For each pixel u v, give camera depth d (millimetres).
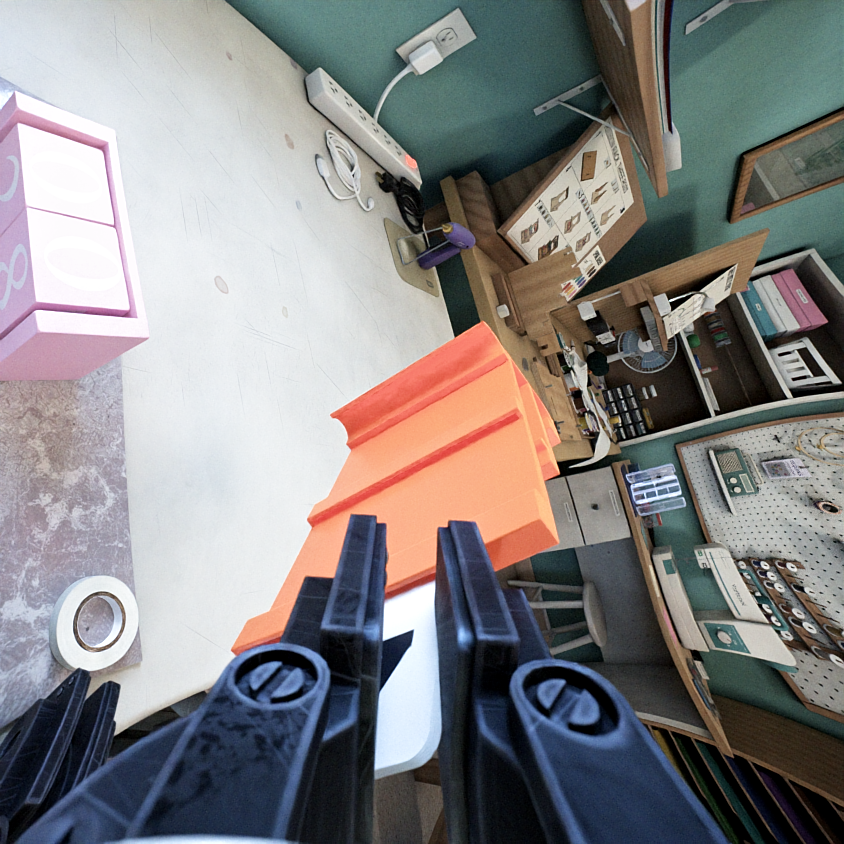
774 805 2122
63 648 232
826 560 2064
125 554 285
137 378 338
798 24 906
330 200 680
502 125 995
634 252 1730
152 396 343
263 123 600
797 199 1563
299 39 731
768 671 2130
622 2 504
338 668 59
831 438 2095
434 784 1451
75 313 231
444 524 124
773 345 2237
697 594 2256
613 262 1782
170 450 340
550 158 1051
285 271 530
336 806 52
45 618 237
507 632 58
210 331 409
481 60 828
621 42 584
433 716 71
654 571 2077
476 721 54
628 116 801
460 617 64
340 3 685
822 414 2111
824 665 2058
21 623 229
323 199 663
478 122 975
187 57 514
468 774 58
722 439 2288
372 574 75
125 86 421
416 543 125
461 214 1037
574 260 1030
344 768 53
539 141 1063
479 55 817
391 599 107
